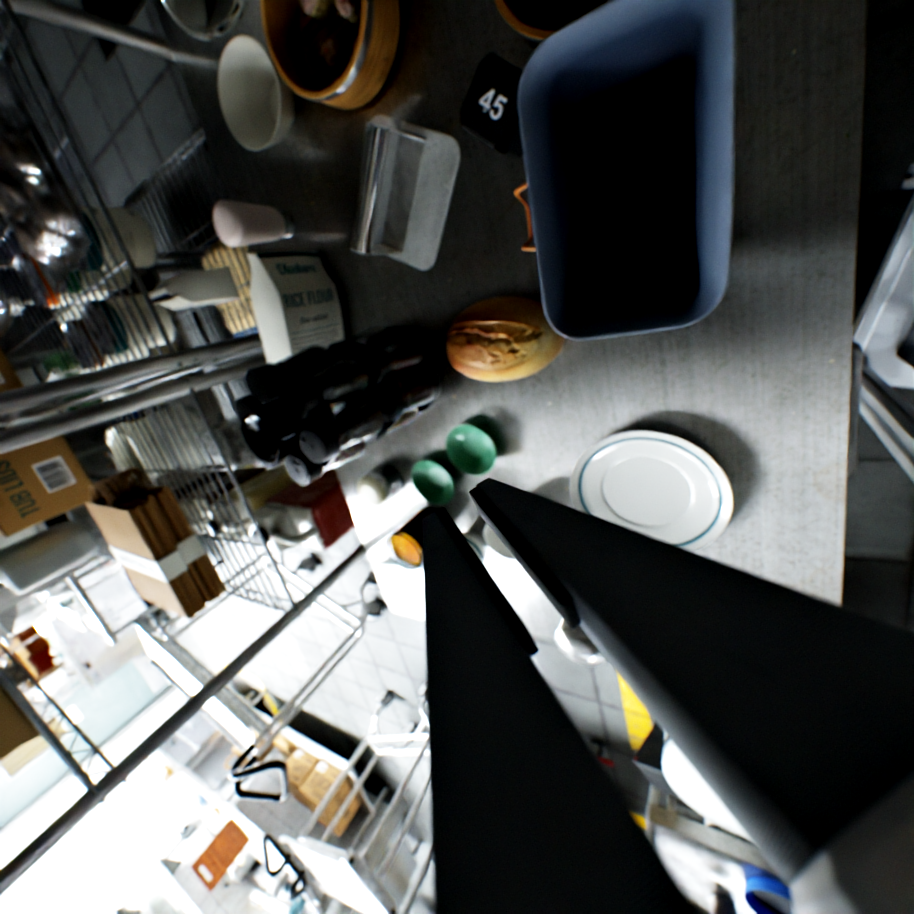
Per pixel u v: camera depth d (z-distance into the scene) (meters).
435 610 0.065
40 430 0.510
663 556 0.057
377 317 0.628
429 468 0.696
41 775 4.511
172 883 3.172
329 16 0.465
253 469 1.312
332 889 2.123
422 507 0.751
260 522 0.957
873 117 0.807
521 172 0.450
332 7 0.460
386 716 3.064
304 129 0.561
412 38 0.451
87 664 4.344
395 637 2.533
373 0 0.407
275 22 0.470
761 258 0.379
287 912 2.835
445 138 0.472
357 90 0.467
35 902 3.572
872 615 1.161
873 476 1.033
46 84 0.530
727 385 0.433
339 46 0.460
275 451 0.436
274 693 4.199
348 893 1.966
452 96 0.454
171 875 3.458
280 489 1.104
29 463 1.016
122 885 3.511
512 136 0.394
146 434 1.739
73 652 4.259
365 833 3.381
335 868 1.886
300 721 4.141
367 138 0.437
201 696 0.650
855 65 0.309
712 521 0.486
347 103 0.488
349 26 0.468
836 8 0.303
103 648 4.460
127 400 0.586
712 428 0.457
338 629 2.881
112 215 1.078
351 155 0.542
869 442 1.010
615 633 0.051
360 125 0.520
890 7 0.747
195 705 0.640
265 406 0.473
